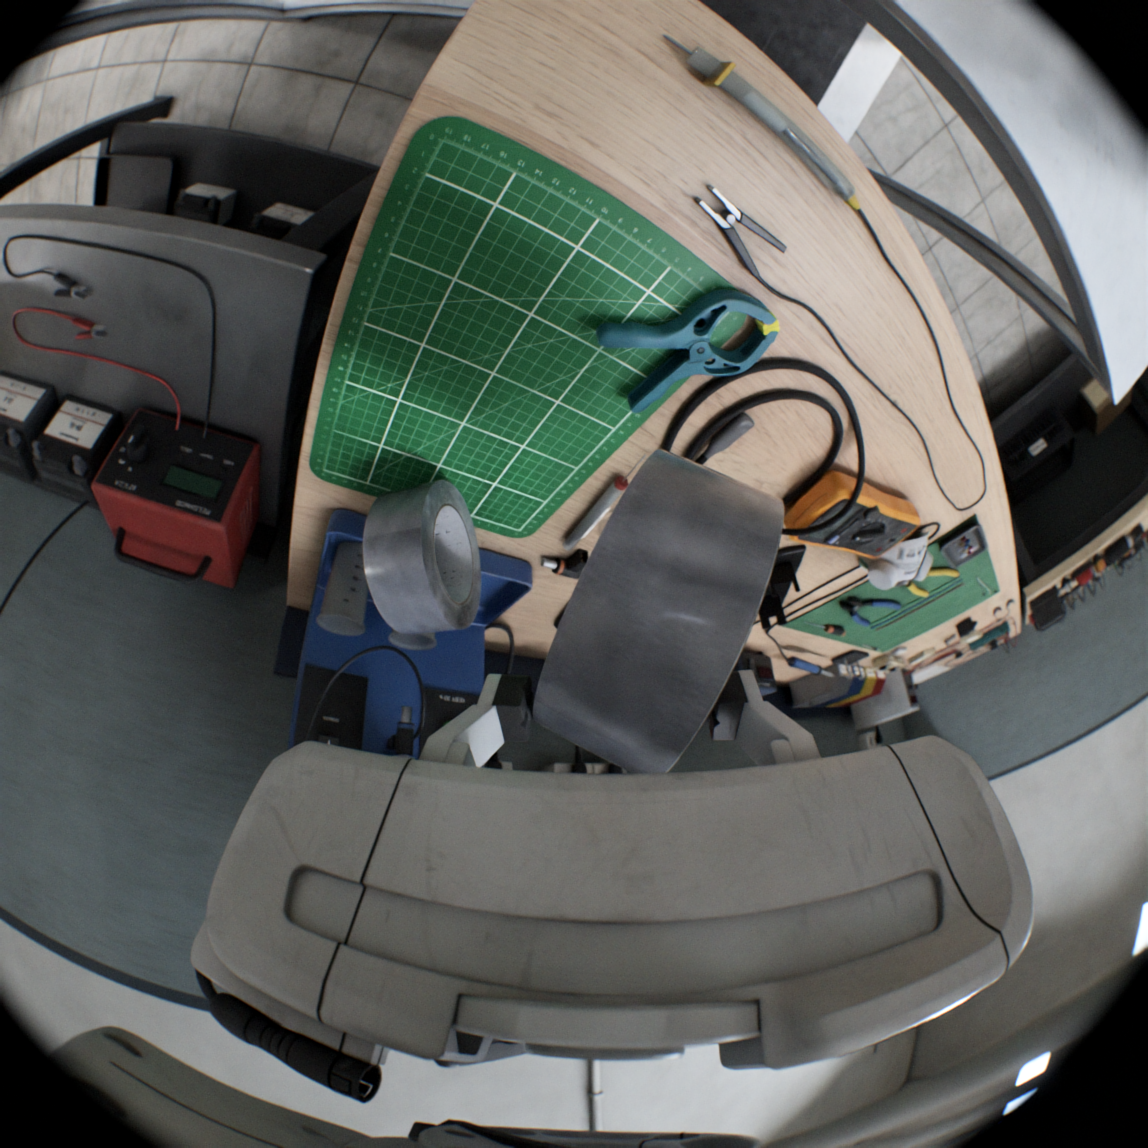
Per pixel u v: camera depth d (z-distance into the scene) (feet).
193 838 1.147
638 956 0.188
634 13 0.303
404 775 0.322
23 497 1.114
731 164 0.520
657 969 0.177
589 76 0.406
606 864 0.245
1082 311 0.474
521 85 0.417
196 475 1.229
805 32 0.989
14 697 0.797
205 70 1.115
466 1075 1.040
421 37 1.506
